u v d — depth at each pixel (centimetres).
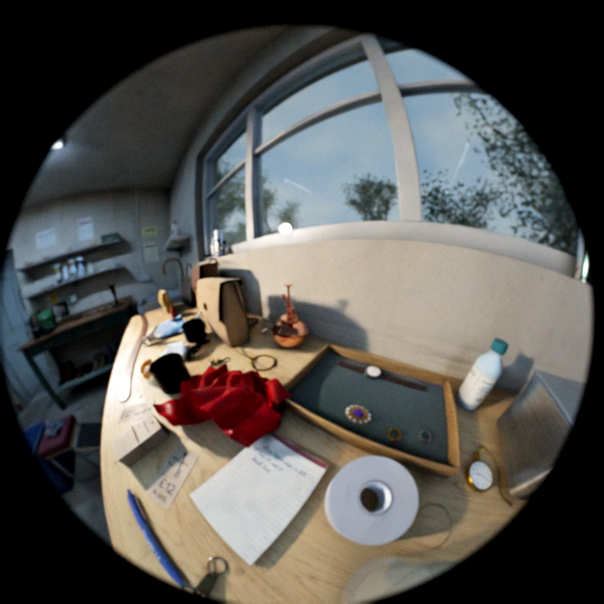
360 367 31.0
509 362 14.2
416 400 20.7
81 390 73.2
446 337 24.5
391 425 17.5
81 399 63.8
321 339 45.8
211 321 45.1
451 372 24.8
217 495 9.3
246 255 60.1
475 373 15.2
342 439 17.0
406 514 5.1
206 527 5.7
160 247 159.1
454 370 24.2
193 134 63.0
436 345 26.5
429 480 8.7
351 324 40.0
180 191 104.4
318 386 27.3
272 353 39.7
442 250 20.7
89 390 79.3
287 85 22.3
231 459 14.6
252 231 62.6
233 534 5.5
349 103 18.8
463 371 22.6
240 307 40.9
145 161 68.1
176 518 5.5
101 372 87.5
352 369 30.9
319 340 45.3
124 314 107.6
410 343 30.7
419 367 29.5
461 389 17.8
